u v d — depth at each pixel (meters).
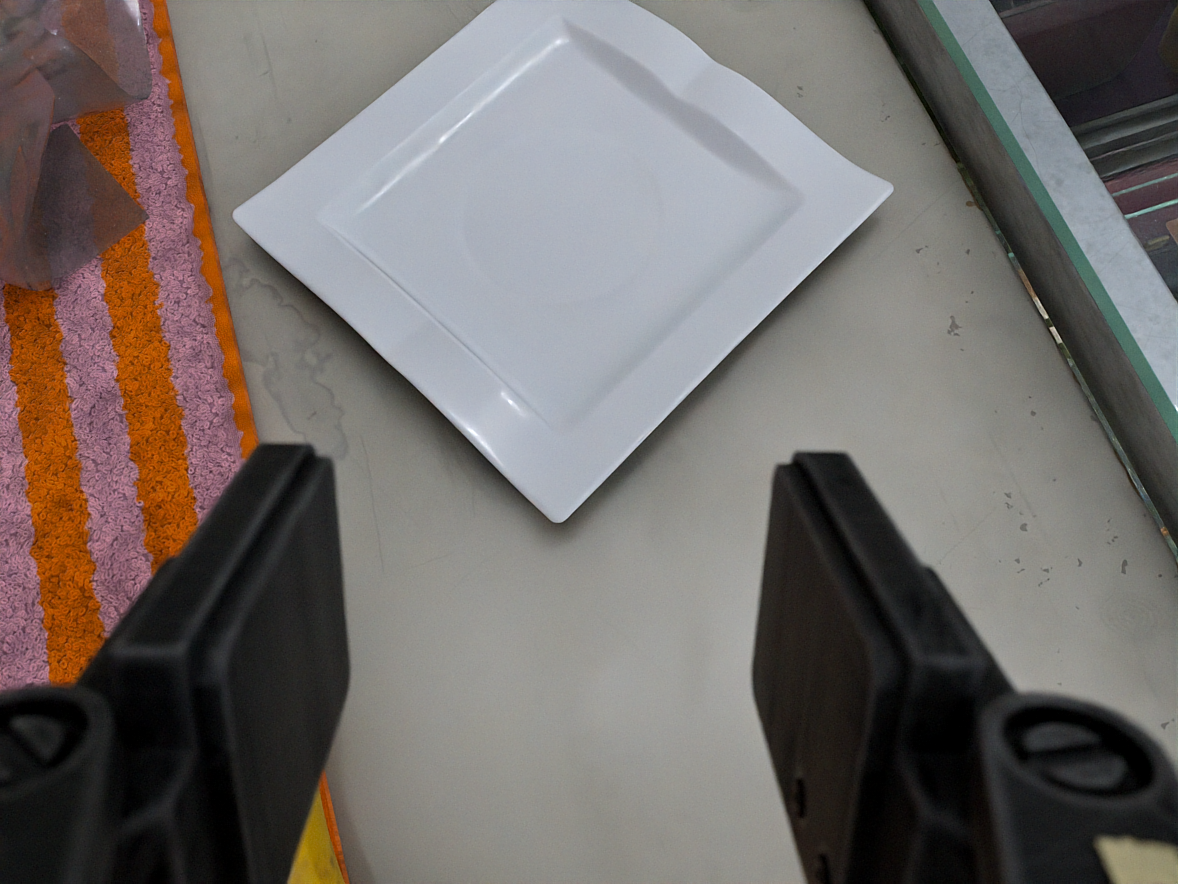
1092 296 0.288
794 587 0.094
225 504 0.087
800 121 0.322
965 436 0.299
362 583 0.294
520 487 0.286
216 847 0.074
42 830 0.055
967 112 0.322
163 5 0.370
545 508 0.282
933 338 0.311
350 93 0.356
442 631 0.287
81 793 0.057
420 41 0.363
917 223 0.326
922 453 0.298
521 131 0.336
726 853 0.263
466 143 0.336
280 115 0.354
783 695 0.098
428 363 0.297
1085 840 0.056
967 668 0.068
